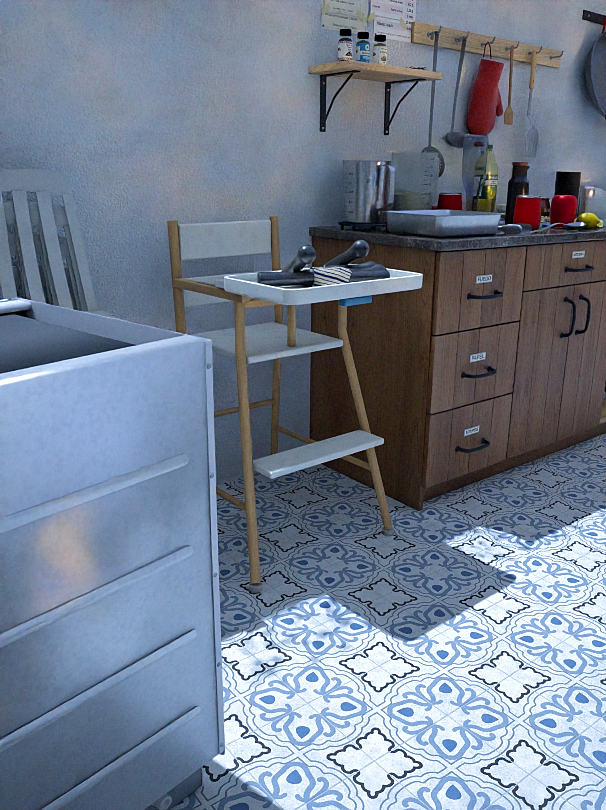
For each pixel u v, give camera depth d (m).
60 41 1.862
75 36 1.882
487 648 1.670
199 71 2.119
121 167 2.050
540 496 2.463
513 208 2.578
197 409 0.997
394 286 1.801
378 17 2.454
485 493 2.483
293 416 2.673
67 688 0.923
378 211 2.400
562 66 3.121
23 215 1.822
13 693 0.862
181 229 2.022
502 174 3.050
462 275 2.169
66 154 1.947
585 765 1.328
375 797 1.261
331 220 2.556
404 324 2.248
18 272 1.868
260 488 2.507
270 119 2.305
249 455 1.869
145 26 1.987
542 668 1.600
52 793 0.938
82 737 0.959
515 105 2.995
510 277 2.312
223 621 1.764
